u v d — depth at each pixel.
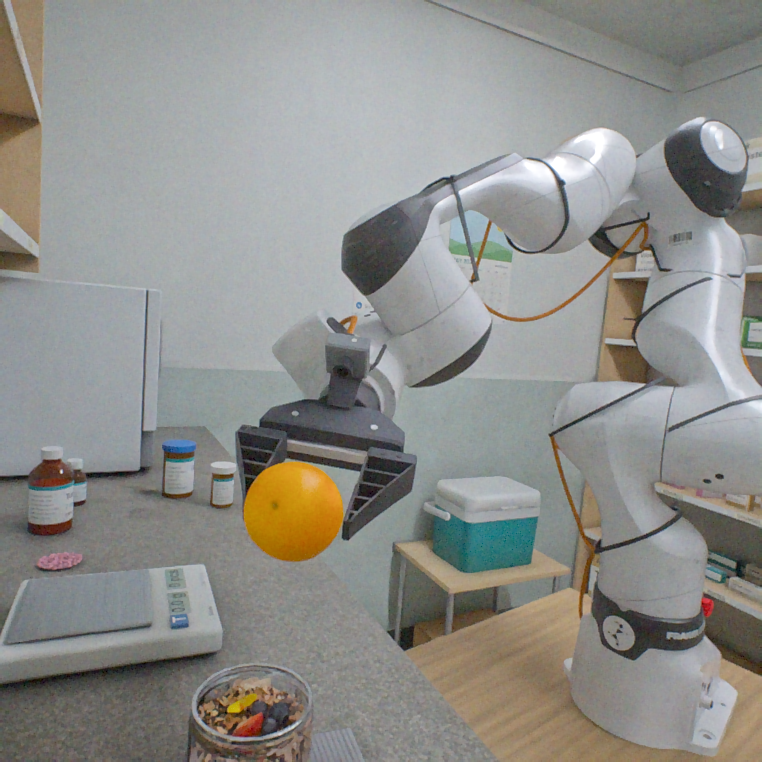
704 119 0.675
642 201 0.726
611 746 0.622
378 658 0.636
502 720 0.649
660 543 0.621
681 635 0.624
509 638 0.825
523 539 2.054
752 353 1.942
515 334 2.334
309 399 0.503
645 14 2.166
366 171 1.964
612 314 2.500
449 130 2.083
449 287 0.550
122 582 0.677
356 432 0.463
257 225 1.826
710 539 2.356
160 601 0.654
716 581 2.111
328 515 0.362
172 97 1.672
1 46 0.739
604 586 0.672
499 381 2.329
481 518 1.952
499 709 0.668
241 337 1.849
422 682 0.600
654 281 0.731
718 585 2.087
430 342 0.562
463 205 0.590
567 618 0.897
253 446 0.461
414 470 0.443
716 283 0.677
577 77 2.306
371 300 0.570
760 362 2.198
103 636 0.577
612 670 0.652
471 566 1.968
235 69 1.738
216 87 1.721
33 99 0.919
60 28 1.533
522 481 2.451
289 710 0.405
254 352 1.874
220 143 1.746
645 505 0.637
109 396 1.188
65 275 1.611
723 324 0.657
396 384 0.545
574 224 0.648
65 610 0.607
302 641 0.657
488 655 0.777
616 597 0.653
